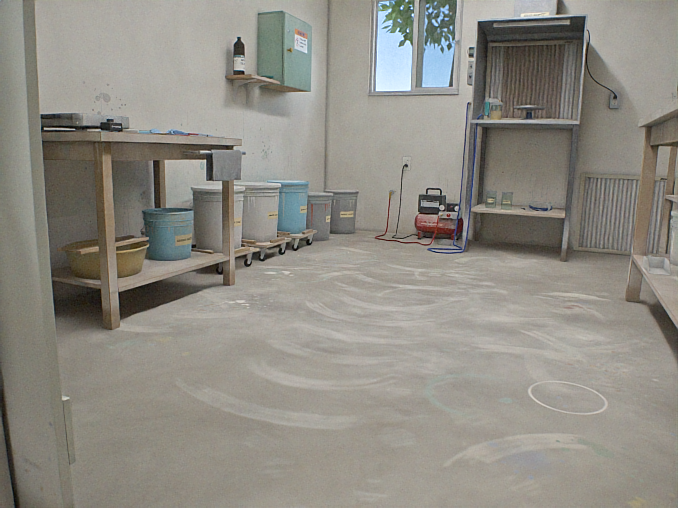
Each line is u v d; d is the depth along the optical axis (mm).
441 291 2733
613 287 2901
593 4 3819
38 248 786
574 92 3848
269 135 3949
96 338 1924
